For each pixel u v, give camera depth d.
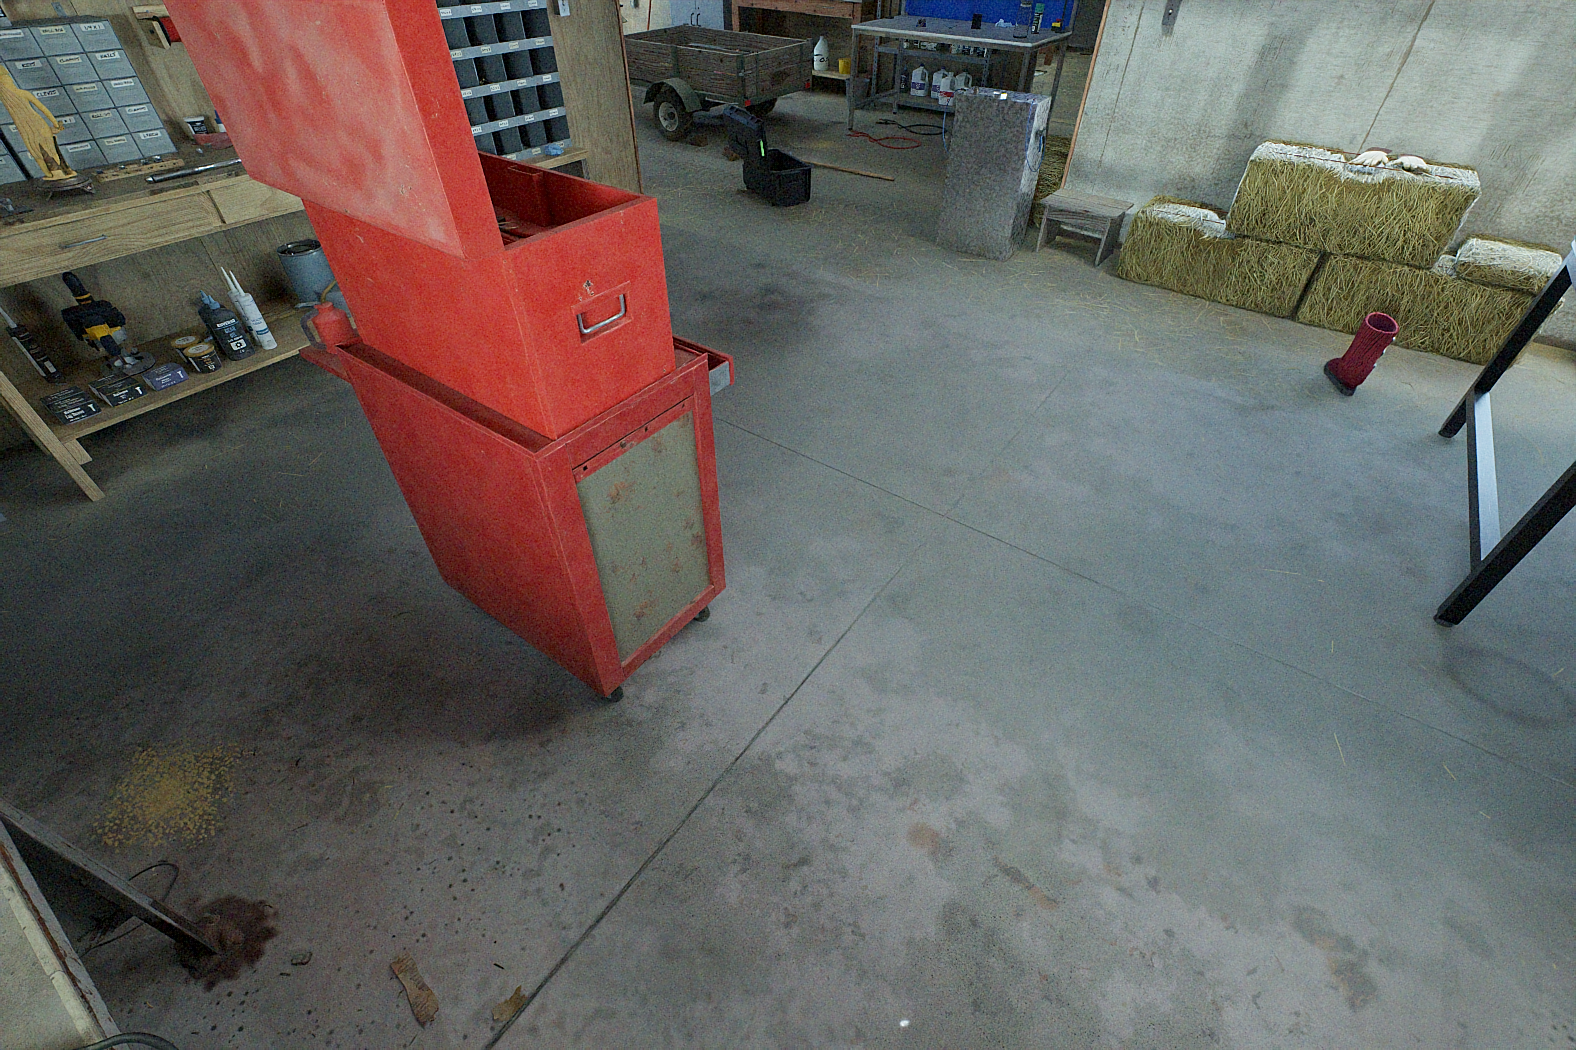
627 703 1.898
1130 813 1.683
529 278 1.117
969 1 6.202
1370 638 2.090
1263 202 3.457
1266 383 3.190
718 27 7.858
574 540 1.431
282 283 3.179
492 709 1.880
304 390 3.068
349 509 2.481
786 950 1.457
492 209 1.021
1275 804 1.703
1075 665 2.006
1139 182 4.135
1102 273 4.112
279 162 1.197
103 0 2.415
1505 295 3.142
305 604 2.150
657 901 1.526
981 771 1.760
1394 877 1.578
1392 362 3.347
